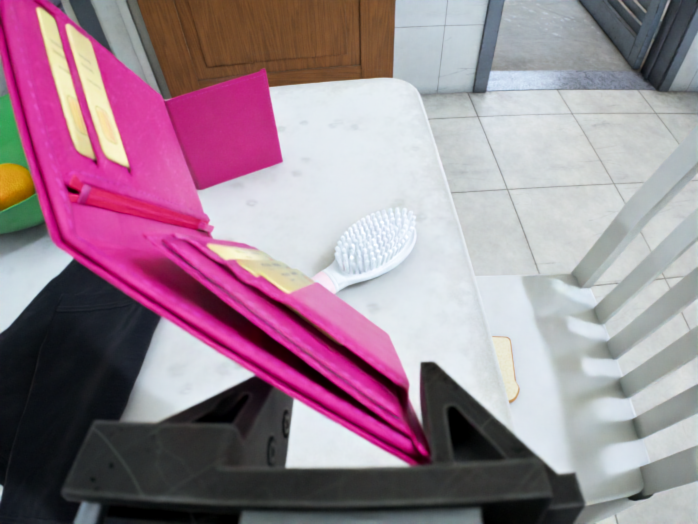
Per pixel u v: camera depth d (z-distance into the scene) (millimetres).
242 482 74
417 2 1495
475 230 1387
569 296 737
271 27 1395
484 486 70
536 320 714
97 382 385
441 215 499
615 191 1462
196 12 1329
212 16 1346
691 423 1000
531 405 635
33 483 335
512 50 2008
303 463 354
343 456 356
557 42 2053
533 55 1980
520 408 633
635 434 597
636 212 606
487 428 106
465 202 1456
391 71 1556
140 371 406
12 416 376
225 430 83
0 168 502
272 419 112
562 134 1641
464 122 1696
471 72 1737
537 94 1795
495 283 759
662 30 1697
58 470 337
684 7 1536
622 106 1743
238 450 85
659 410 558
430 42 1625
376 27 1417
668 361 551
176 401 388
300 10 1355
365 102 627
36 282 471
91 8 1404
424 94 1812
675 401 532
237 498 72
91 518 74
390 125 595
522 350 686
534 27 2144
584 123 1678
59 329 423
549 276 762
